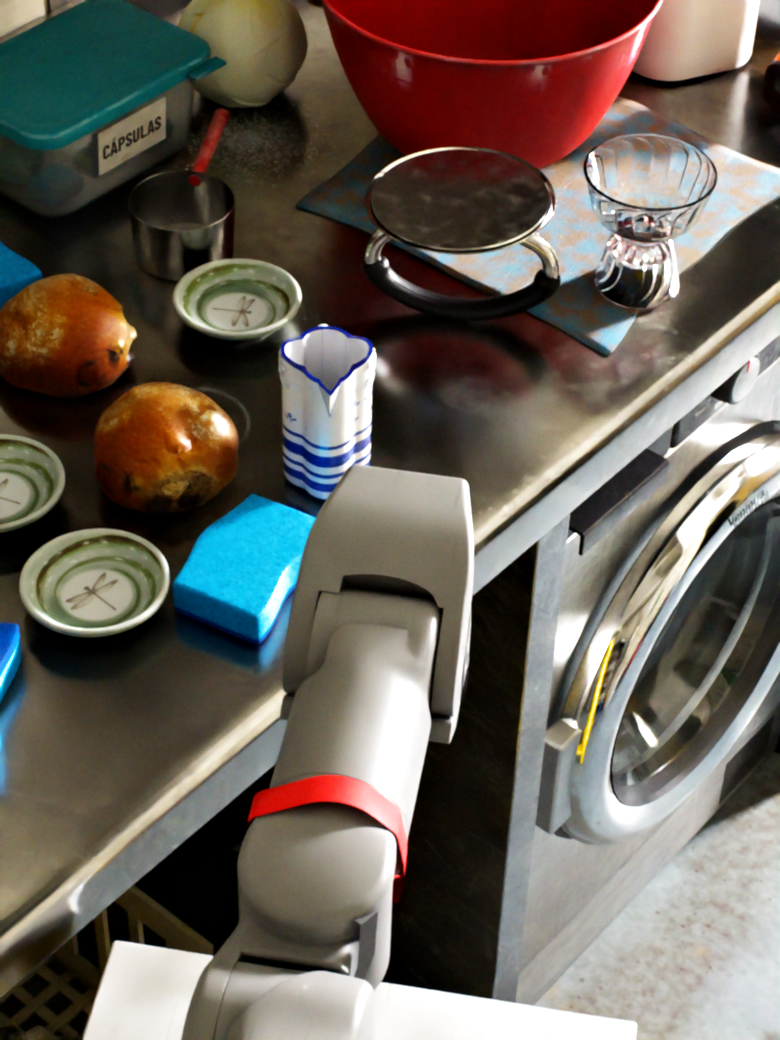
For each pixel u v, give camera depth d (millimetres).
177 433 1411
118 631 1318
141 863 1252
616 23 1763
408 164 1570
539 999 2220
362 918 857
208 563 1356
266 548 1368
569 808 1927
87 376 1502
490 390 1538
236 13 1747
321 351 1425
